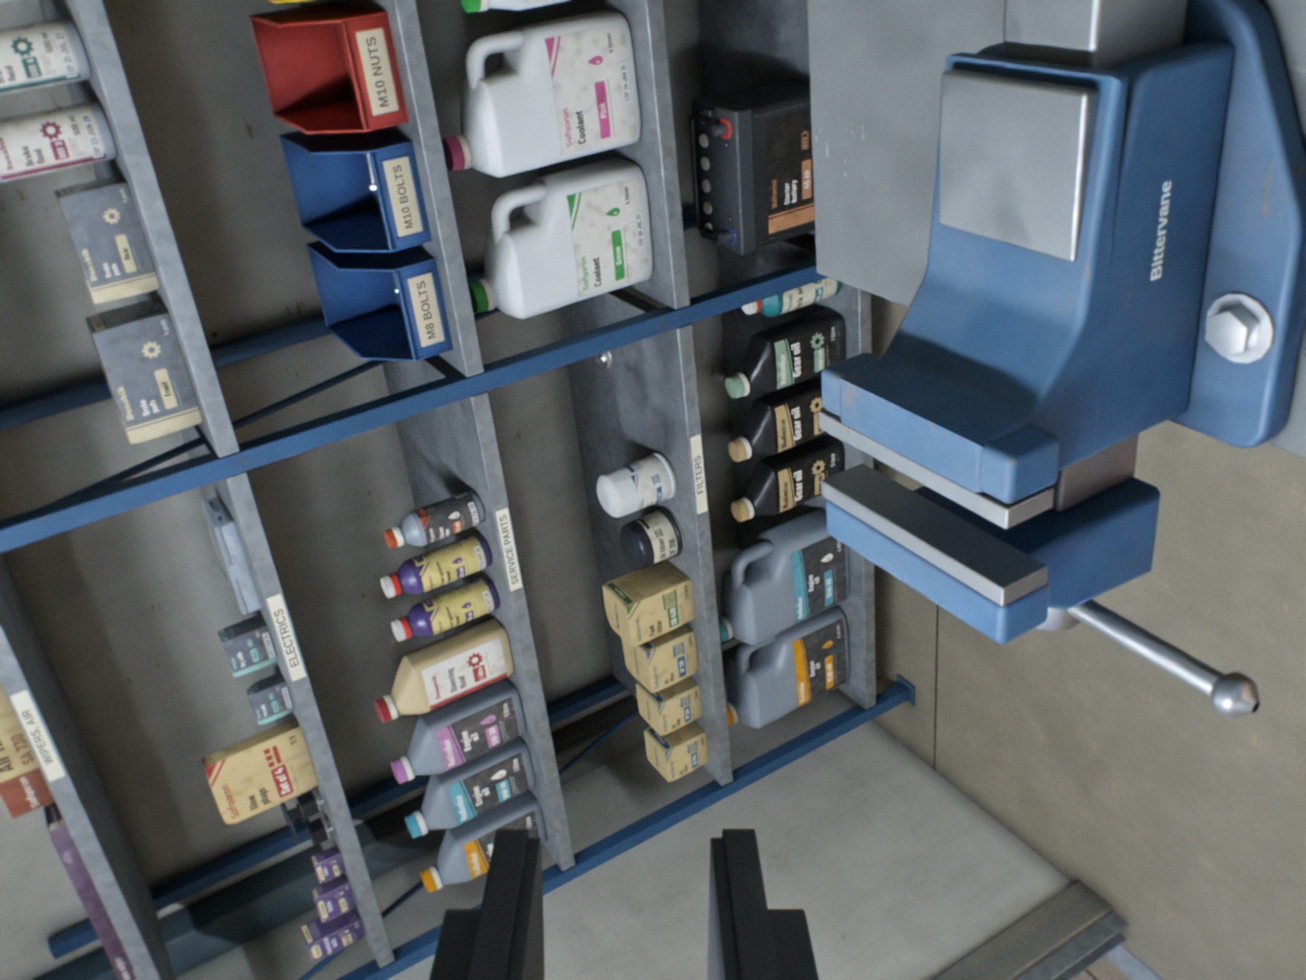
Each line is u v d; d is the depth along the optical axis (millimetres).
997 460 484
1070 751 2141
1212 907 1957
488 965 157
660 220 1793
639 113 1733
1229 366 532
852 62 709
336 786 1844
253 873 2380
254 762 1799
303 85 1686
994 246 523
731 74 2144
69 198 1394
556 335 2283
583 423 2328
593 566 2544
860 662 2432
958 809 2453
